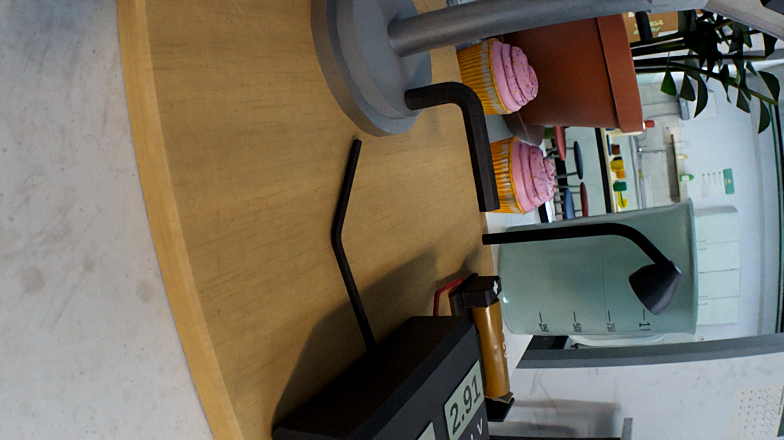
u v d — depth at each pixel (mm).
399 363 192
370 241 226
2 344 97
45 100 114
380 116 227
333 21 201
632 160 4873
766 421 1655
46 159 114
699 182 5076
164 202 136
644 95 5181
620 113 428
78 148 123
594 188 5127
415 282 260
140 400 132
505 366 307
